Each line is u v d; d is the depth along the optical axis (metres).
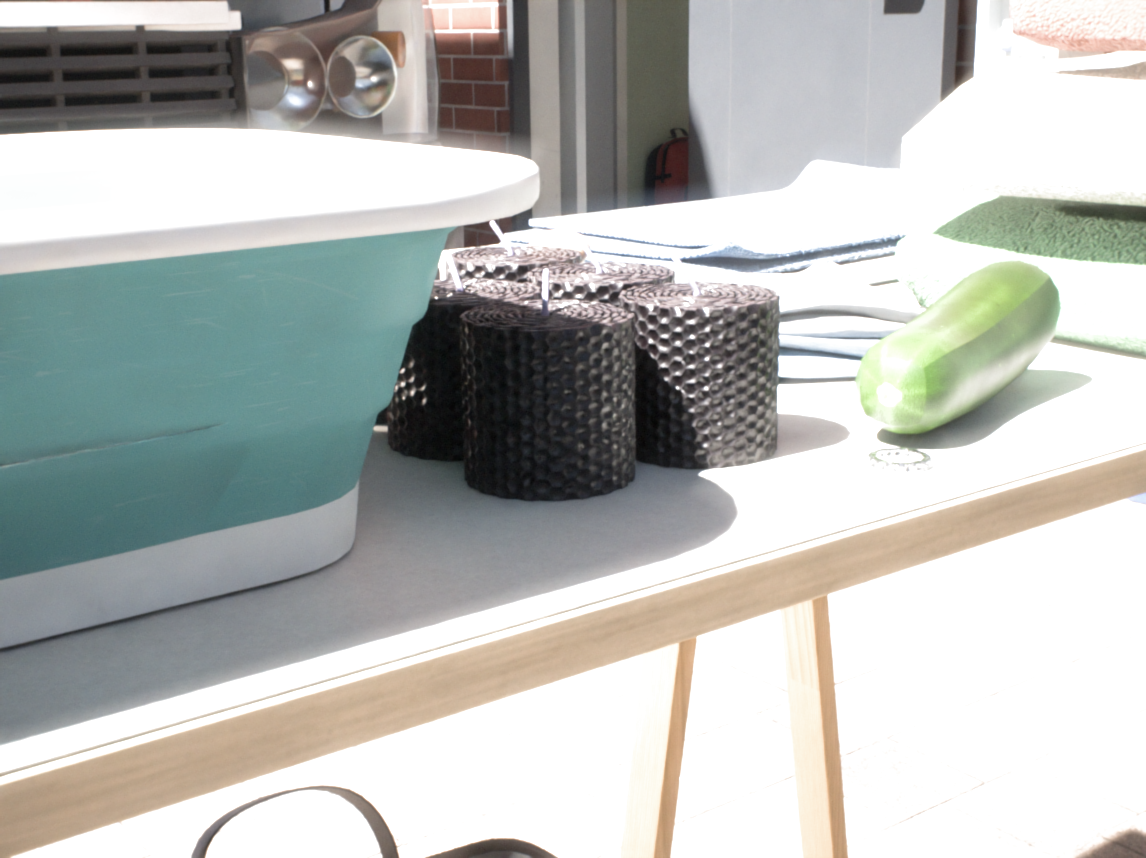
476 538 0.494
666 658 1.228
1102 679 2.249
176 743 0.368
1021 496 0.553
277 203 0.373
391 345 0.448
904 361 0.575
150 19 2.120
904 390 0.574
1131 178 0.725
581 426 0.527
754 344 0.561
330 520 0.463
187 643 0.414
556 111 5.198
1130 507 3.032
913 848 1.801
